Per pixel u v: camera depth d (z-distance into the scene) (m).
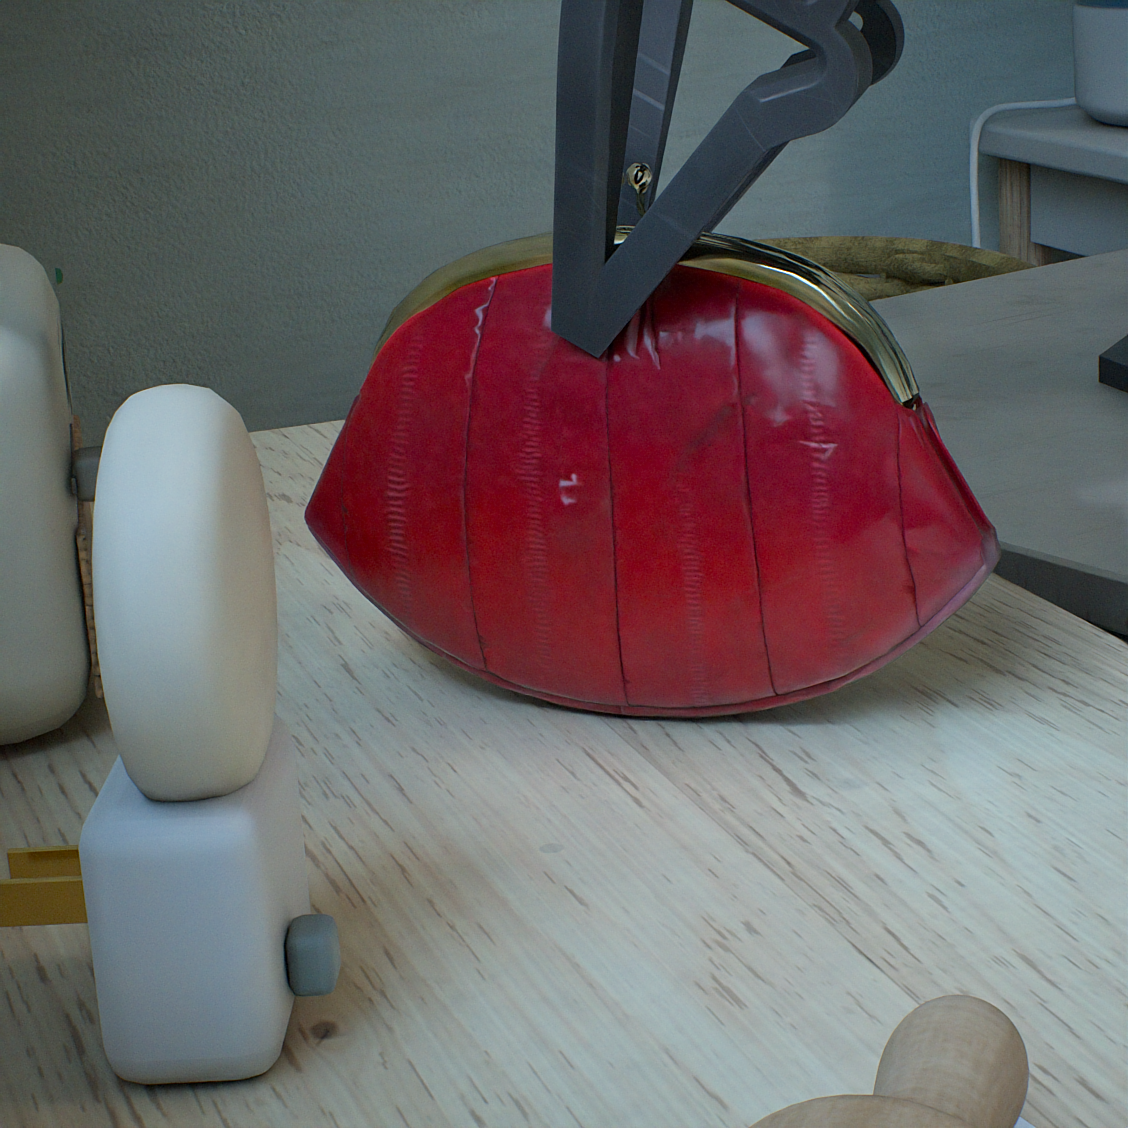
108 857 0.340
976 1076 0.287
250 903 0.343
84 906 0.361
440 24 1.581
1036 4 1.714
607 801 0.446
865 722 0.477
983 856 0.414
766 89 0.414
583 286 0.448
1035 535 0.675
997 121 1.631
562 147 0.432
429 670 0.521
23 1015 0.379
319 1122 0.342
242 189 1.567
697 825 0.433
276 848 0.356
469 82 1.597
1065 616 0.530
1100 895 0.396
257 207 1.573
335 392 1.622
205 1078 0.351
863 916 0.394
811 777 0.452
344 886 0.418
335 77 1.568
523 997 0.374
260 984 0.347
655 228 0.436
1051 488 0.719
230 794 0.347
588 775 0.459
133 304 1.563
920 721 0.475
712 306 0.453
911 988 0.370
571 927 0.397
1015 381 0.851
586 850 0.426
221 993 0.346
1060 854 0.413
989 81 1.717
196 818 0.341
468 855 0.427
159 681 0.326
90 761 0.481
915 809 0.434
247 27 1.541
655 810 0.441
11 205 1.523
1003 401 0.824
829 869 0.412
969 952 0.380
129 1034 0.348
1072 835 0.420
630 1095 0.344
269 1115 0.345
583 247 0.443
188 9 1.527
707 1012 0.366
